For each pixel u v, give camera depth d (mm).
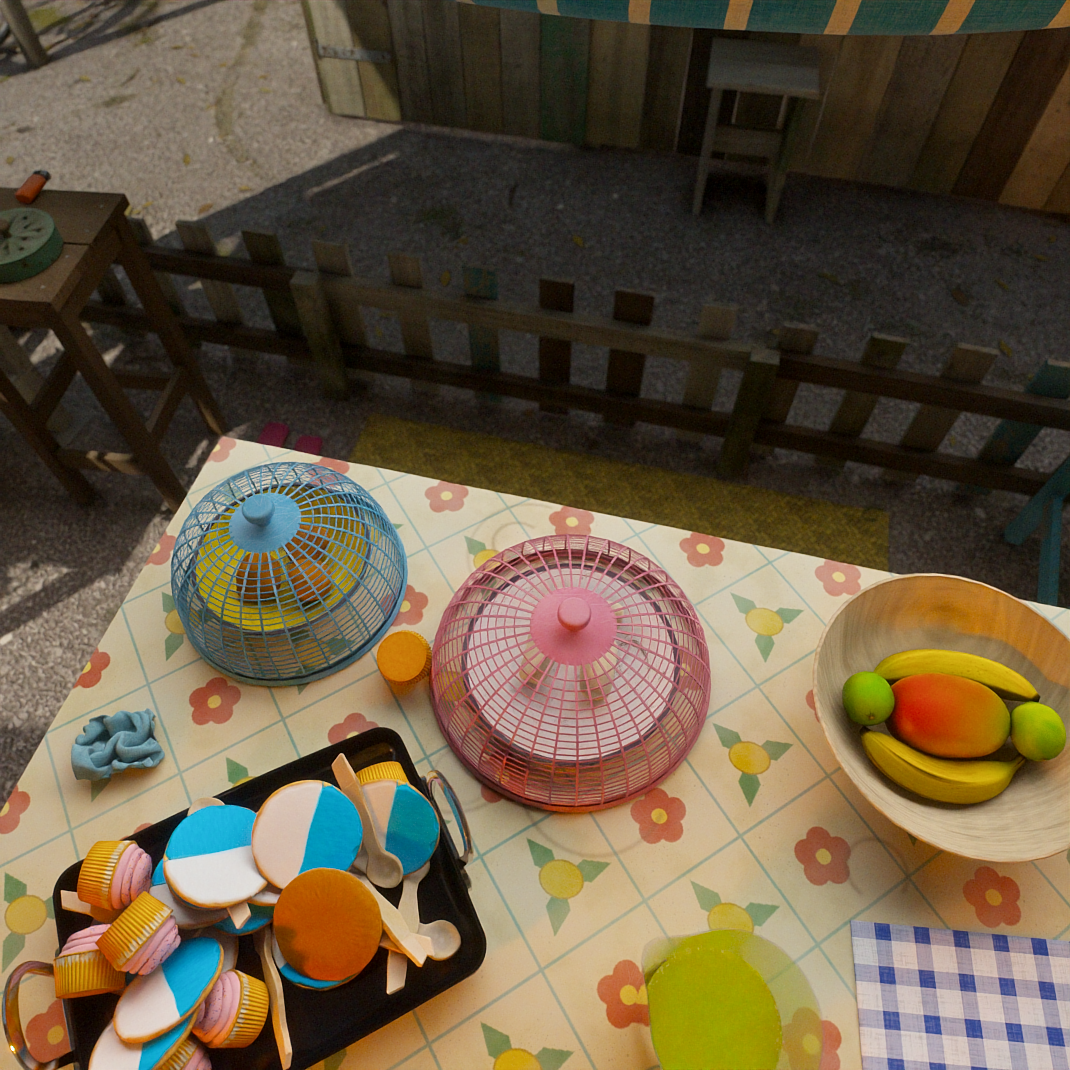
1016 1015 709
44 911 765
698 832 804
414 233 2564
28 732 1658
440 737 860
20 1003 721
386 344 2290
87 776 814
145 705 882
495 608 912
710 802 820
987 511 1958
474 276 1796
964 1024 706
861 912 762
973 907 762
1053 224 2585
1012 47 2223
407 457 2059
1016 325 2315
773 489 1998
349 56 2725
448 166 2775
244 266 1908
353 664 908
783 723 867
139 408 2164
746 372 1724
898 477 1984
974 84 2329
